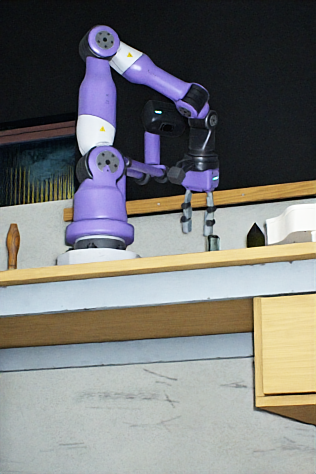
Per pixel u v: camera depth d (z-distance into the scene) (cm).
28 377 274.8
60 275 195.8
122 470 261.2
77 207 211.5
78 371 270.3
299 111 263.4
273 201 261.2
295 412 192.6
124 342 260.0
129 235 209.9
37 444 270.3
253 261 185.7
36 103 289.5
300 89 264.5
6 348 270.9
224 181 266.6
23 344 265.4
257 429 251.8
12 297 202.2
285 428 249.6
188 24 278.4
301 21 267.7
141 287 193.6
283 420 250.1
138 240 271.7
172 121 251.9
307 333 181.5
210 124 227.1
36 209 283.6
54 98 287.8
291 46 267.3
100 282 196.6
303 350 181.2
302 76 264.7
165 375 262.2
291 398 181.9
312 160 259.8
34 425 271.6
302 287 183.4
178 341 255.3
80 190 211.6
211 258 186.4
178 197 268.3
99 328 245.2
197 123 227.9
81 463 265.2
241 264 187.7
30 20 295.4
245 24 272.7
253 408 253.1
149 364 264.2
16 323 239.2
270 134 264.8
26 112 290.0
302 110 263.2
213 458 254.0
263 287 185.8
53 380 272.2
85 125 214.1
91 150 212.8
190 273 190.9
